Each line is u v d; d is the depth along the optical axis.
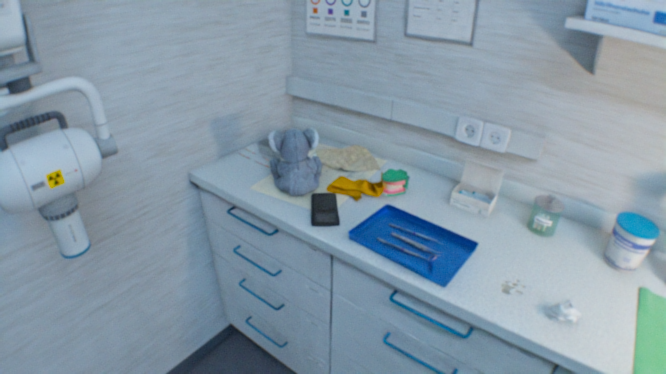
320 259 1.061
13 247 0.879
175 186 1.273
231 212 1.204
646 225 0.829
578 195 1.043
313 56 1.448
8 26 0.509
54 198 0.652
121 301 1.226
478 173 1.123
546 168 1.075
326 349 1.248
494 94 1.088
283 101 1.568
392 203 1.137
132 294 1.256
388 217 1.071
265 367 1.622
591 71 0.895
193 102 1.222
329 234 1.001
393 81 1.281
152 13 1.001
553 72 0.958
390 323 0.987
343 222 1.049
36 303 0.971
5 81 0.533
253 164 1.347
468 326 0.824
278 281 1.255
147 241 1.246
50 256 0.976
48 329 1.021
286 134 1.126
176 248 1.360
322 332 1.217
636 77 0.829
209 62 1.218
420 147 1.322
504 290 0.823
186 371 1.580
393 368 1.062
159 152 1.180
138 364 1.364
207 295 1.572
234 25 1.244
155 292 1.339
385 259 0.917
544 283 0.839
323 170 1.314
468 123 1.124
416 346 0.961
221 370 1.597
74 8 0.826
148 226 1.232
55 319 1.035
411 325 0.940
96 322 1.163
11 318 0.914
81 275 1.075
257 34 1.338
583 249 0.946
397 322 0.968
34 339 0.988
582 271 0.871
